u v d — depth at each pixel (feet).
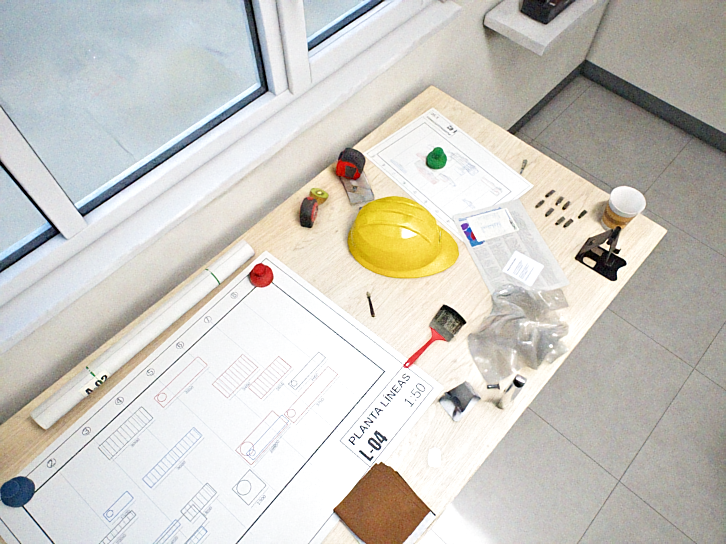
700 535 6.521
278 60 4.300
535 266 4.889
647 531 6.536
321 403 4.260
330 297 4.725
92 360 4.425
